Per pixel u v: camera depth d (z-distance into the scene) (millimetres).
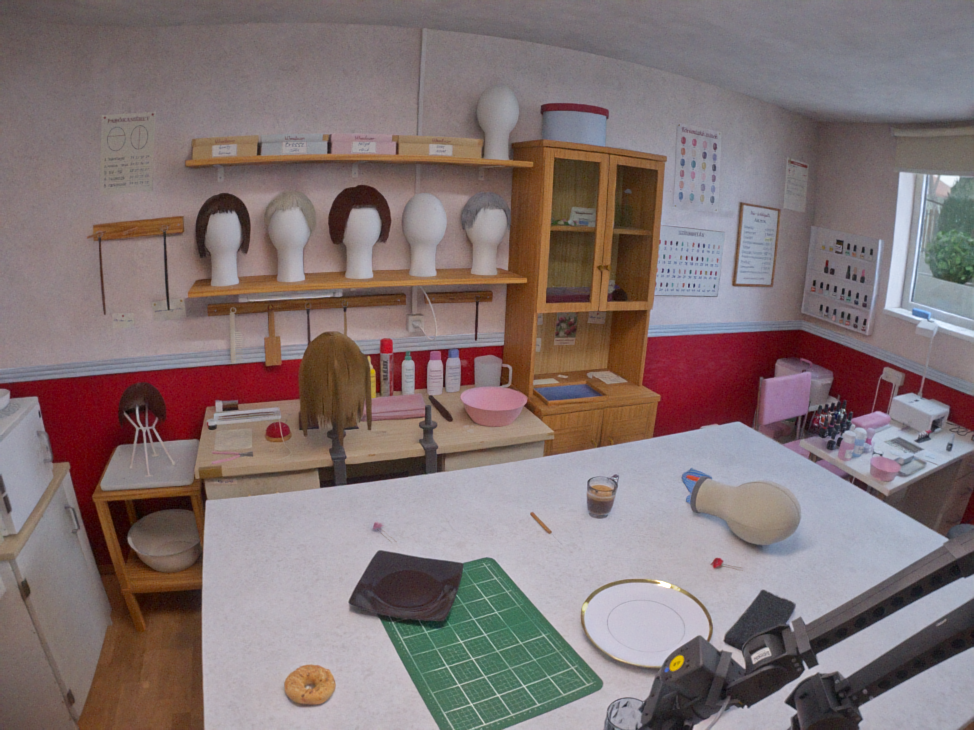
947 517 2040
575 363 2616
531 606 1113
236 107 1799
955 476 1944
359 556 1248
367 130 2008
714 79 2360
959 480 1970
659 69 2352
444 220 2012
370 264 2005
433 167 2144
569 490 1587
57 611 1327
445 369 2420
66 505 1524
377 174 2075
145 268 1847
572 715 839
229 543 1238
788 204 2883
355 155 1781
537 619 1075
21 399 1423
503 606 1111
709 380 3014
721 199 2694
